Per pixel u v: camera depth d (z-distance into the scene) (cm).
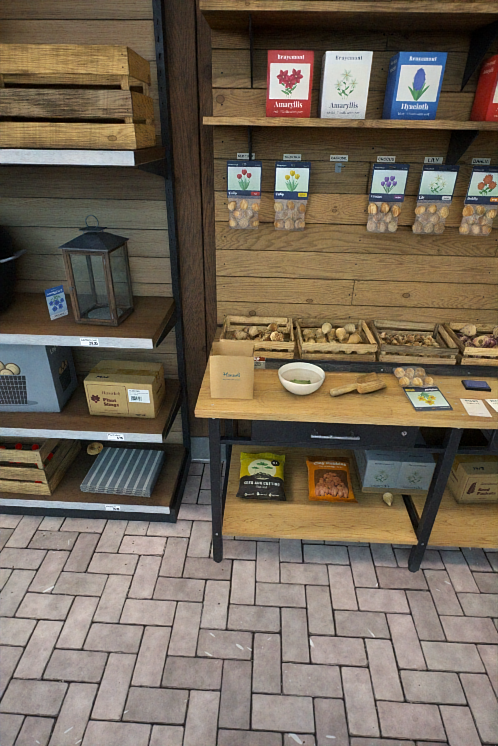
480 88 149.6
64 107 129.6
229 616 171.3
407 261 190.1
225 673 153.2
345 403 153.6
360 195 178.1
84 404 200.5
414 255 188.7
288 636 164.9
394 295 197.8
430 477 198.0
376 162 172.1
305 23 143.4
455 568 191.8
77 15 152.7
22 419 189.5
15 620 168.4
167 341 213.2
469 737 137.8
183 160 176.9
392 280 194.5
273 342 178.2
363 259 190.6
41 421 188.5
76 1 150.8
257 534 182.4
